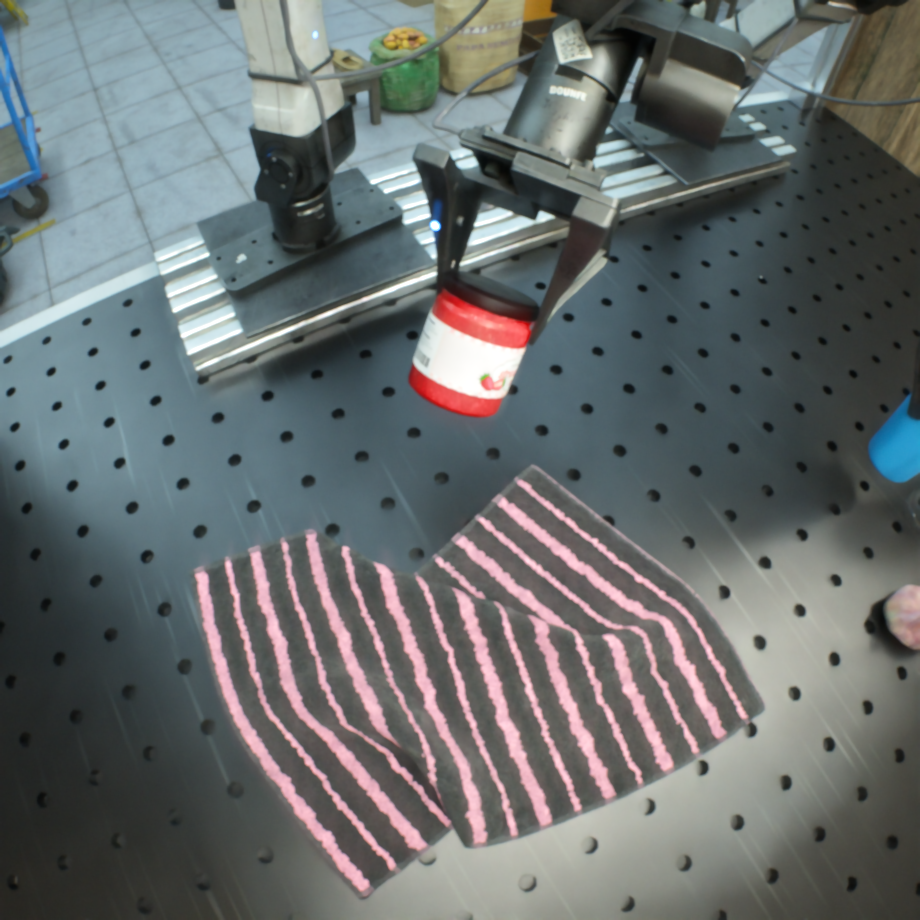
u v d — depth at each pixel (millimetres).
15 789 370
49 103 2567
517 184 322
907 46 718
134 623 444
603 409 556
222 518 492
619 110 750
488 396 382
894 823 373
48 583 455
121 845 369
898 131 813
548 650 427
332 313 586
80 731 398
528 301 374
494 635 435
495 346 363
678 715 418
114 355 575
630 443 538
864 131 871
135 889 345
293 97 417
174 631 443
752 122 784
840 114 895
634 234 682
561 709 421
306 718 402
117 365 569
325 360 575
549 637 425
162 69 2682
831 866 360
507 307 351
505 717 417
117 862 353
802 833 374
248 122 2361
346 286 561
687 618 452
